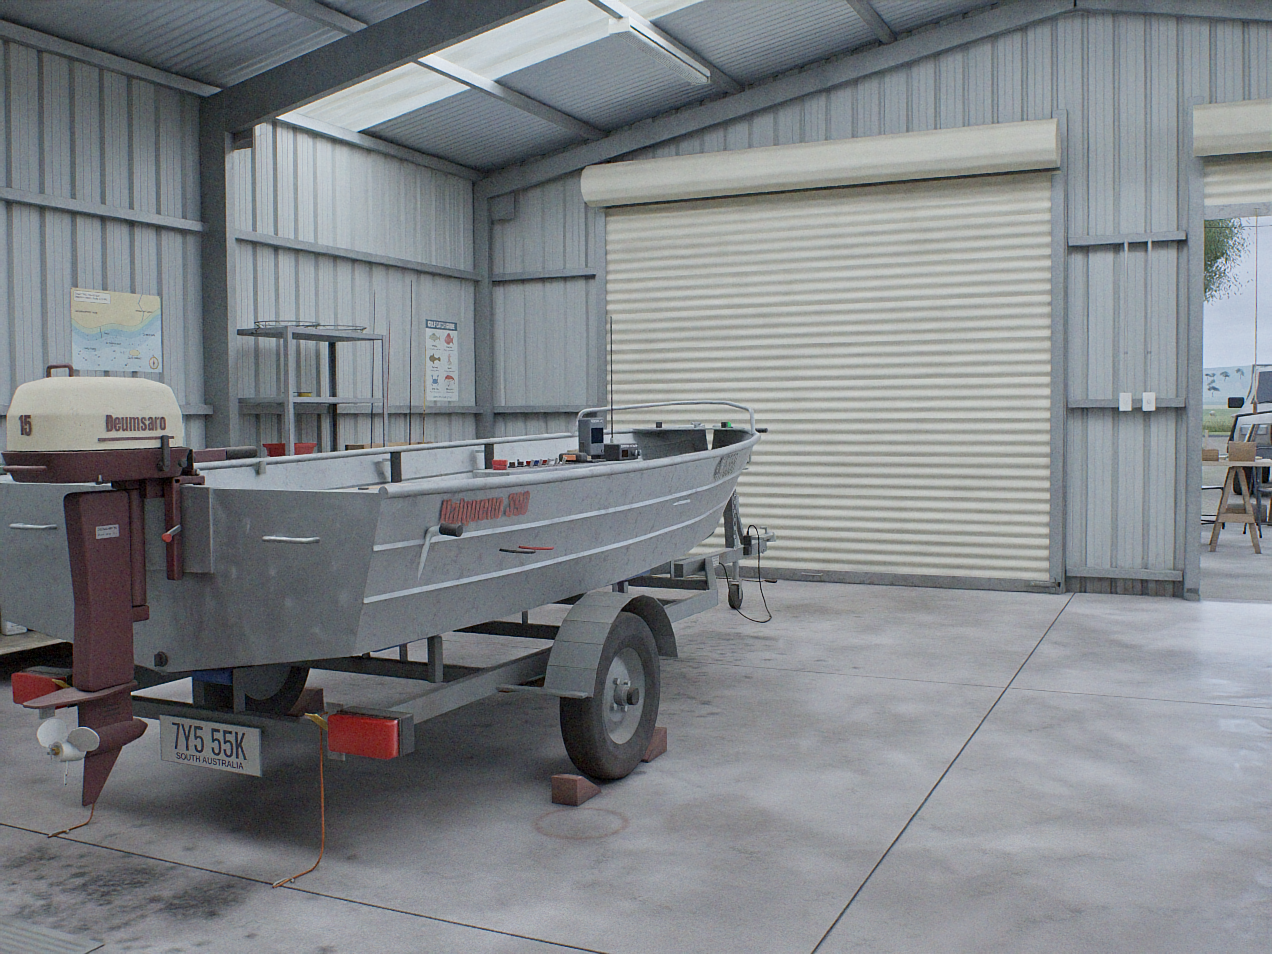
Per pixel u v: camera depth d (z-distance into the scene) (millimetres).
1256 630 6434
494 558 3369
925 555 8206
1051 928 2743
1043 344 7809
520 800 3721
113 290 6402
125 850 3284
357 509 2915
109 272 6375
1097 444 7789
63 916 2838
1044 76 7816
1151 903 2870
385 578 2973
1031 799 3673
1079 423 7831
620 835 3403
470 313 9539
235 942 2704
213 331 6947
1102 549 7808
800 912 2859
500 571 3414
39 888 3008
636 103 8687
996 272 7916
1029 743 4300
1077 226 7777
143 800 3721
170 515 3123
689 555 8945
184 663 3184
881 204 8217
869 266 8267
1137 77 7576
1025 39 7879
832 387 8415
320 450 7955
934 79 8125
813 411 8492
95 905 2906
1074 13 7642
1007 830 3402
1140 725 4520
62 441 2810
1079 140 7745
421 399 8969
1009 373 7904
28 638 5458
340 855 3254
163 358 6728
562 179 9357
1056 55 7799
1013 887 2989
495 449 5953
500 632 4813
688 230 8824
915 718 4678
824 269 8405
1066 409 7801
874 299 8264
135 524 3099
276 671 4662
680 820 3526
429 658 3538
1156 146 7550
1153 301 7604
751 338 8662
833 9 7587
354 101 7631
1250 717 4606
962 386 8041
